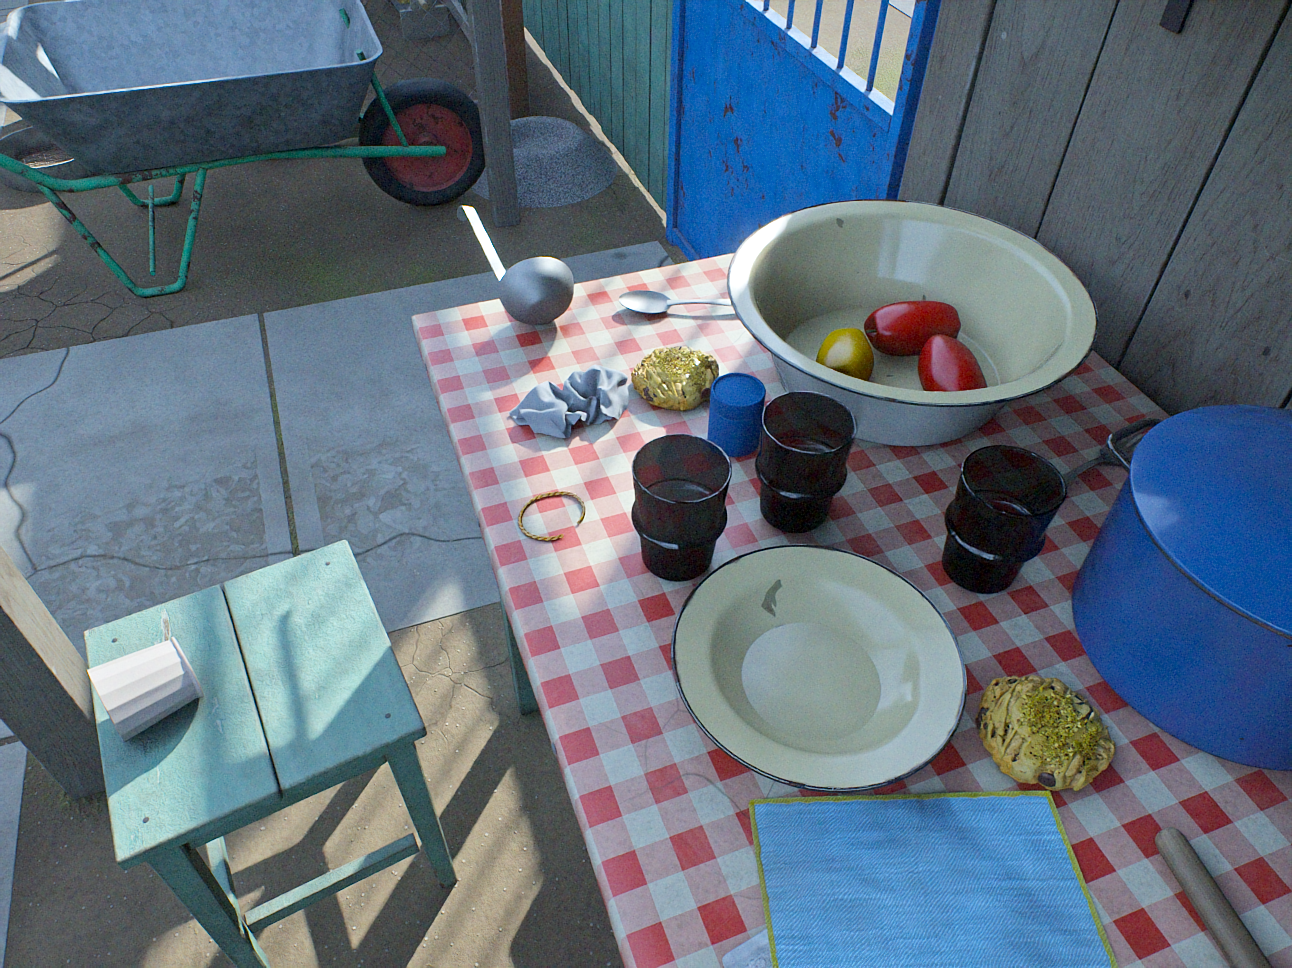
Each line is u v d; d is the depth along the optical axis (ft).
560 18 10.497
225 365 7.242
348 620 3.794
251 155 7.593
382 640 3.727
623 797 2.194
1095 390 3.281
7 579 3.925
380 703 3.526
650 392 3.159
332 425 6.774
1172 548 2.090
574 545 2.742
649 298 3.612
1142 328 3.255
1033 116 3.494
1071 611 2.597
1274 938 1.998
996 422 3.155
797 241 3.385
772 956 1.935
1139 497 2.201
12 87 6.871
